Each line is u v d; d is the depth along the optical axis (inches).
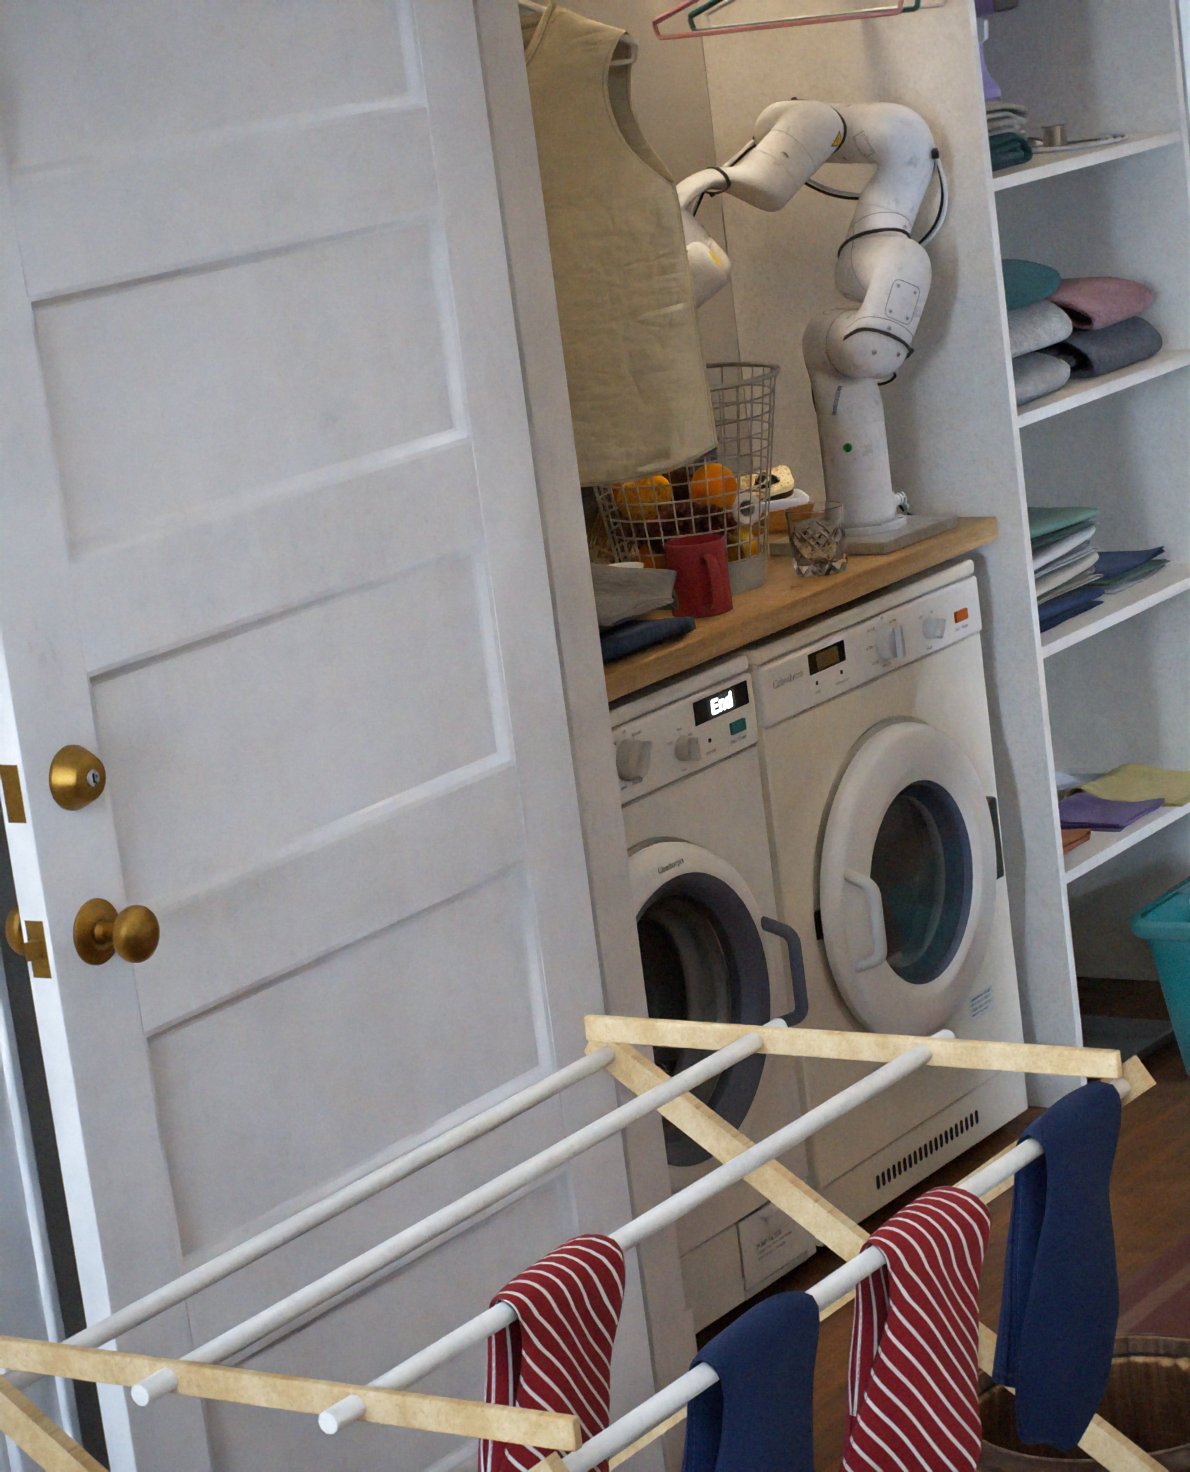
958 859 216.76
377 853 157.78
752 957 197.78
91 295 143.66
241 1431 151.96
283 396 153.03
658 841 193.77
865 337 210.38
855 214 214.68
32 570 140.79
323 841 154.97
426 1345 161.73
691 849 192.91
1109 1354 94.30
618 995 174.16
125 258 144.66
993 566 221.04
